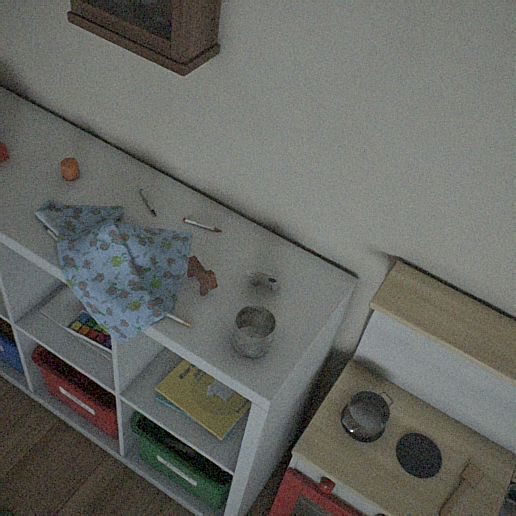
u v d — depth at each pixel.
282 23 1.096
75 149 1.528
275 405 1.199
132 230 1.298
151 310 1.215
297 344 1.223
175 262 1.322
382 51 1.026
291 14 1.076
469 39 0.938
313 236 1.376
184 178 1.498
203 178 1.460
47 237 1.325
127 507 1.721
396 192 1.182
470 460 1.378
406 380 1.453
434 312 1.184
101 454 1.811
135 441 1.795
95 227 1.291
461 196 1.110
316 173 1.262
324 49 1.082
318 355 1.405
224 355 1.184
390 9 0.977
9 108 1.602
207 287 1.256
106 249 1.264
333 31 1.052
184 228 1.395
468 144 1.042
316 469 1.331
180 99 1.345
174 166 1.491
